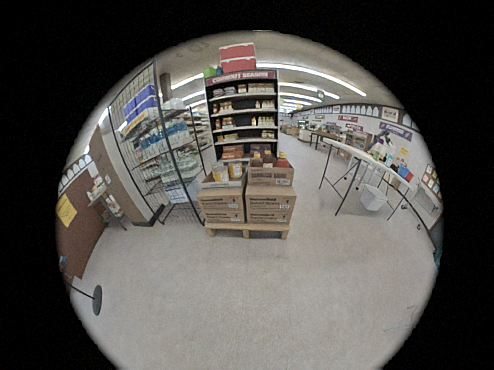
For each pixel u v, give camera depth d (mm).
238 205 748
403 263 465
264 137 1649
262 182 726
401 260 501
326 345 339
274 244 895
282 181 708
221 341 443
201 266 797
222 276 745
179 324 490
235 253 863
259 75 700
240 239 947
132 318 408
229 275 749
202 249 897
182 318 523
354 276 613
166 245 932
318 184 1518
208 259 836
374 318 316
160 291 635
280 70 1518
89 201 716
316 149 3567
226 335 473
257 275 740
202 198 719
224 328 505
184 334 446
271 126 1470
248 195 677
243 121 1719
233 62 503
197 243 939
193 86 2252
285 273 732
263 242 915
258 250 870
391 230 811
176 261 822
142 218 1008
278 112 1214
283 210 748
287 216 779
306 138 4596
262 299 628
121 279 628
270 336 461
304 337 421
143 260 811
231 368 309
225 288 687
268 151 683
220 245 917
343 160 2928
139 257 830
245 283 707
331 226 970
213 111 1388
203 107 4887
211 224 893
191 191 1035
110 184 585
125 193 705
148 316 472
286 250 851
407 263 429
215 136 1736
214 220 880
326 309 514
